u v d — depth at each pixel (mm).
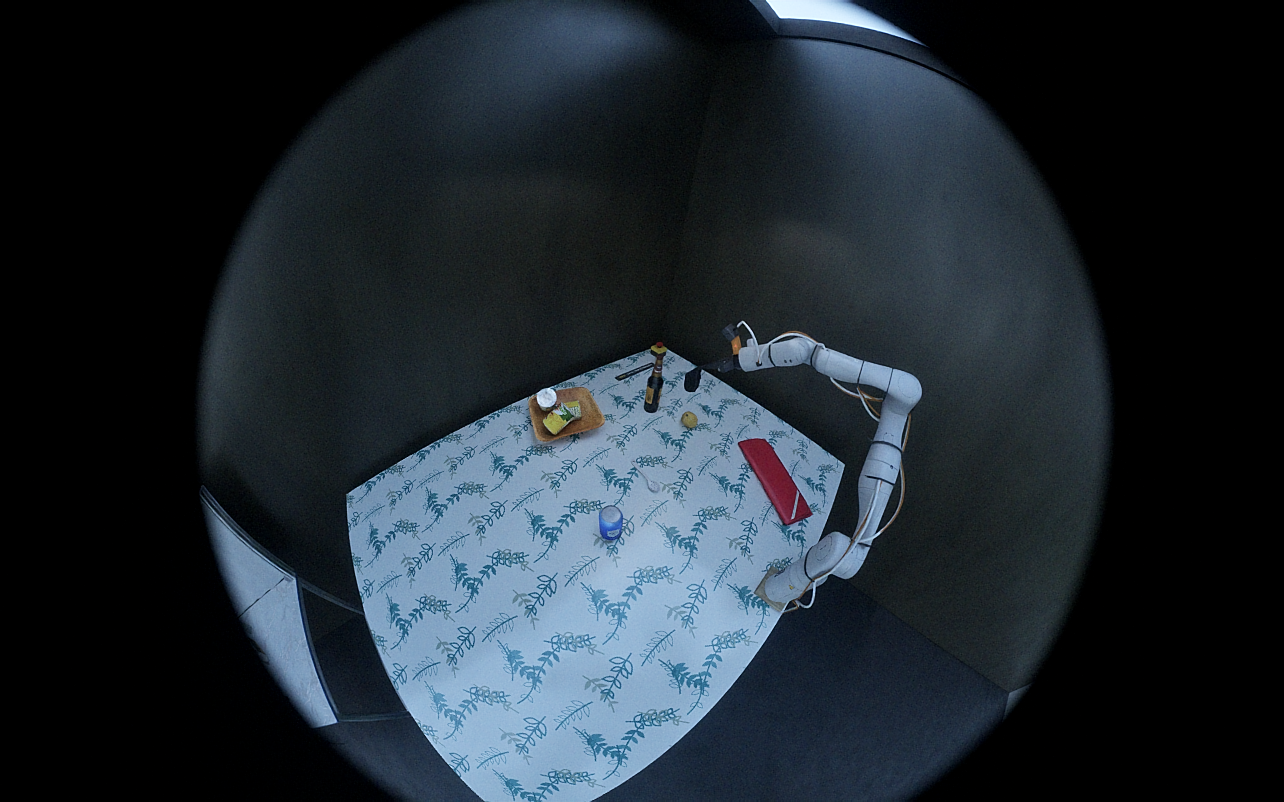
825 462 1093
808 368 1182
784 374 1293
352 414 513
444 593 474
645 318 1519
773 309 1175
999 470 490
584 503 798
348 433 515
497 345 918
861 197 603
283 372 209
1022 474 355
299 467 324
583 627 521
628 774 212
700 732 712
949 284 504
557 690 376
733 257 1177
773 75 392
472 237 592
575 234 874
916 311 678
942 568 815
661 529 773
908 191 430
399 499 622
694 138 849
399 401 672
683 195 1098
